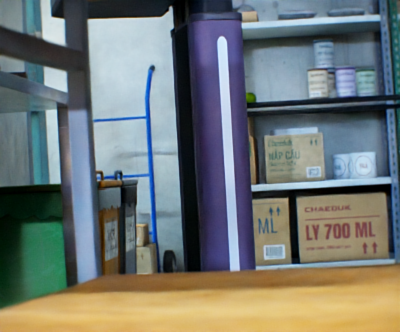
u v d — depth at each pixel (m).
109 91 5.424
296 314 0.754
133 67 5.411
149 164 5.183
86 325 0.758
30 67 5.501
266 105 3.091
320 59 5.130
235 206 1.959
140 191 5.403
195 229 2.041
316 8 5.310
